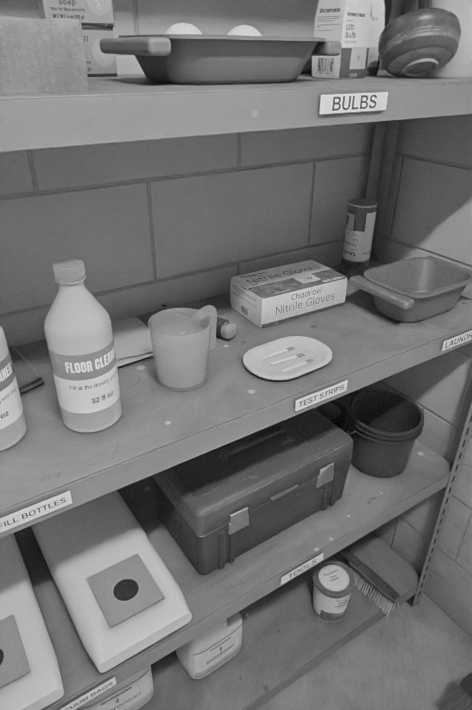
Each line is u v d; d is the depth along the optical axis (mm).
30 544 1095
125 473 695
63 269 634
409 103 690
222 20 923
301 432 1136
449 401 1317
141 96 498
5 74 472
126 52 592
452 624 1512
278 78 650
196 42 564
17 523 626
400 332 1007
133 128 506
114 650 845
